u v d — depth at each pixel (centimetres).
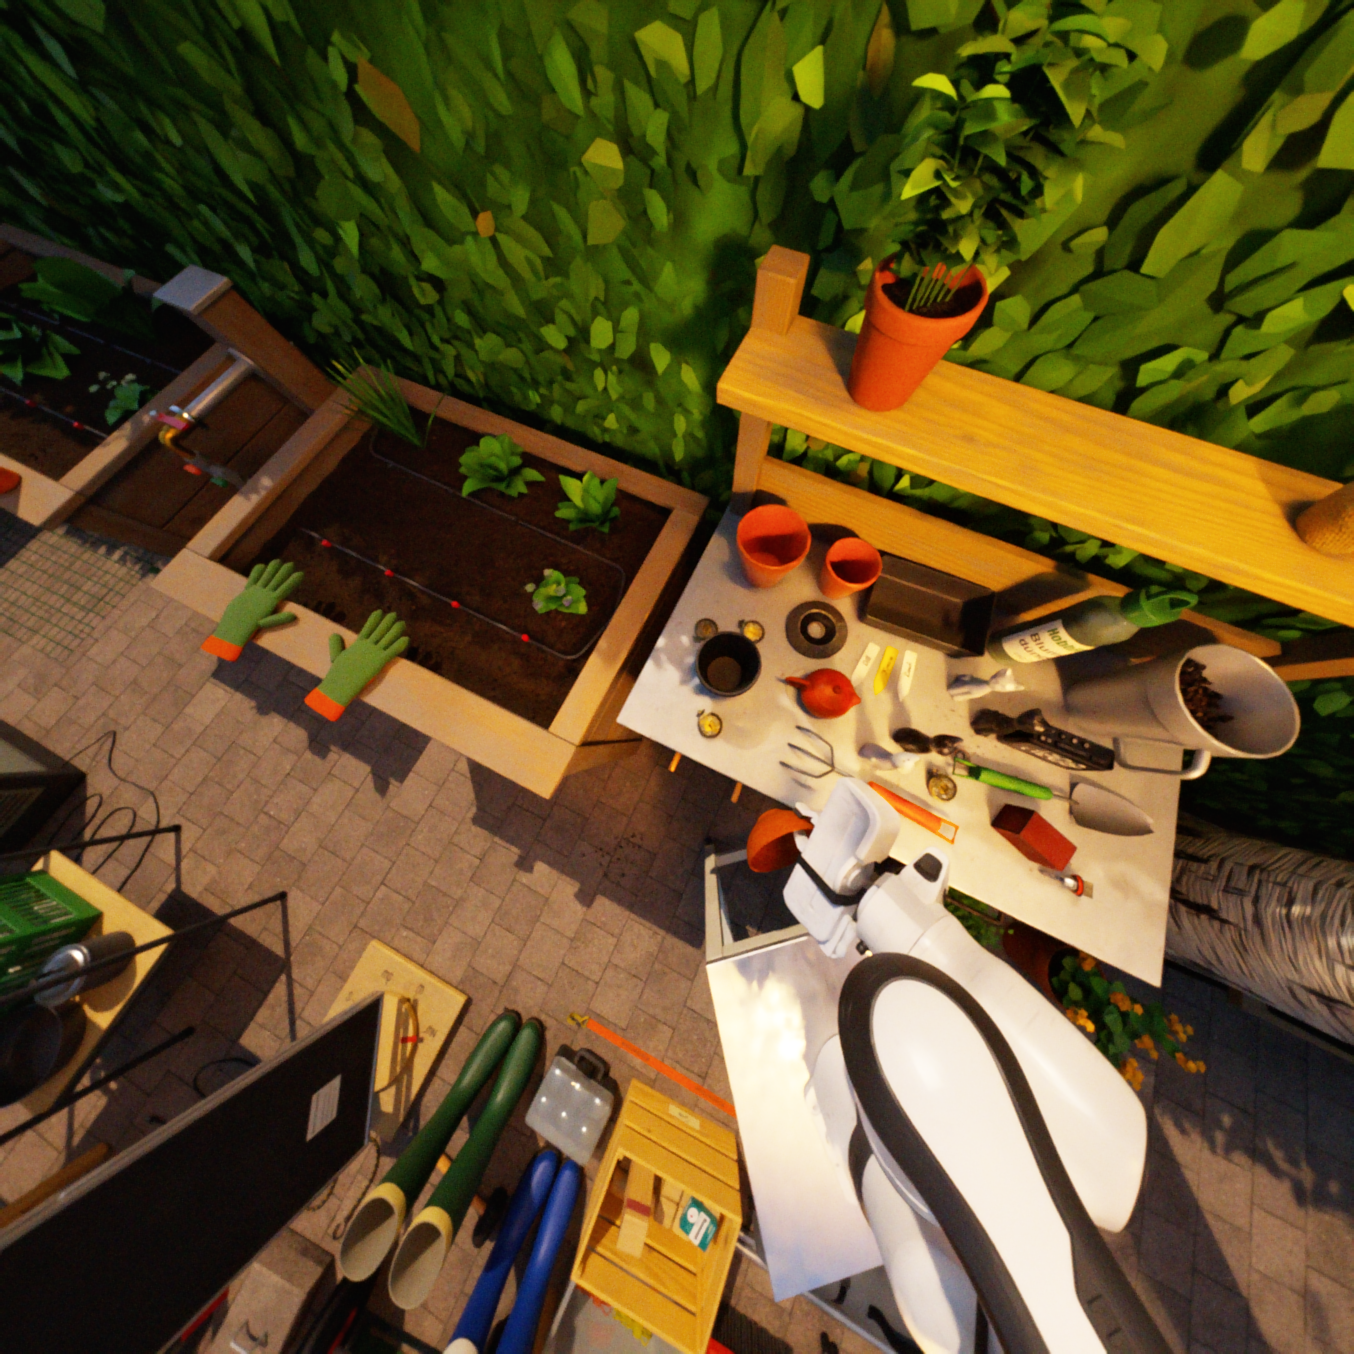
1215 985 88.0
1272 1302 97.8
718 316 53.9
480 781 135.9
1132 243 31.8
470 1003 117.1
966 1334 30.8
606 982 118.4
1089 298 36.3
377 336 87.7
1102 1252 13.5
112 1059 113.7
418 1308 98.5
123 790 135.8
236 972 119.8
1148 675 46.2
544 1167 102.1
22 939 89.4
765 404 35.0
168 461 87.7
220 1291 71.4
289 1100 85.1
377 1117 106.9
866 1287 90.5
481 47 39.4
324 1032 92.3
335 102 47.0
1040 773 55.4
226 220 74.8
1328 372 34.6
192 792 135.4
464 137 46.4
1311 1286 98.5
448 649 73.8
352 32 42.9
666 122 37.5
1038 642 51.6
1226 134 26.9
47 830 132.1
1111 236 32.3
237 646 65.8
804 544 55.1
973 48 18.5
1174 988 117.0
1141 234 31.0
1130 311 35.3
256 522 77.8
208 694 145.6
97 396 93.4
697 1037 114.3
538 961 120.1
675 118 37.3
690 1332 85.4
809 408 34.3
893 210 37.2
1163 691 44.1
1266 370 35.4
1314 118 24.0
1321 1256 100.1
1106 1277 13.1
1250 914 53.1
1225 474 32.0
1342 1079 110.5
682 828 130.9
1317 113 23.9
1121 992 86.8
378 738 140.4
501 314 70.9
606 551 78.9
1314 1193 103.6
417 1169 84.0
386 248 64.8
